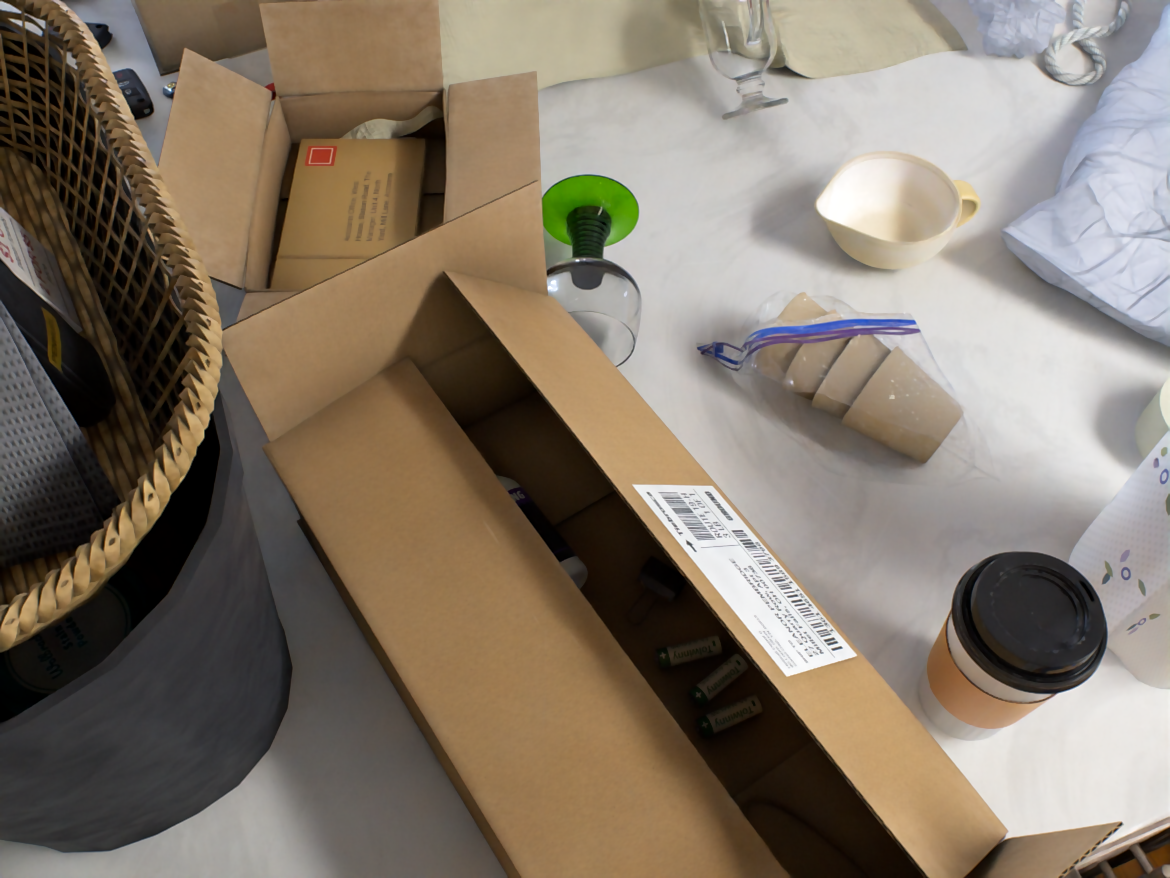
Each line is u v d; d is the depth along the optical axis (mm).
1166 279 964
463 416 908
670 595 826
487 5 1110
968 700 717
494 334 730
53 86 713
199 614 540
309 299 715
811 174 1095
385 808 759
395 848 744
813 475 903
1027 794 761
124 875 736
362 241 1021
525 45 1142
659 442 757
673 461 746
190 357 534
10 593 575
